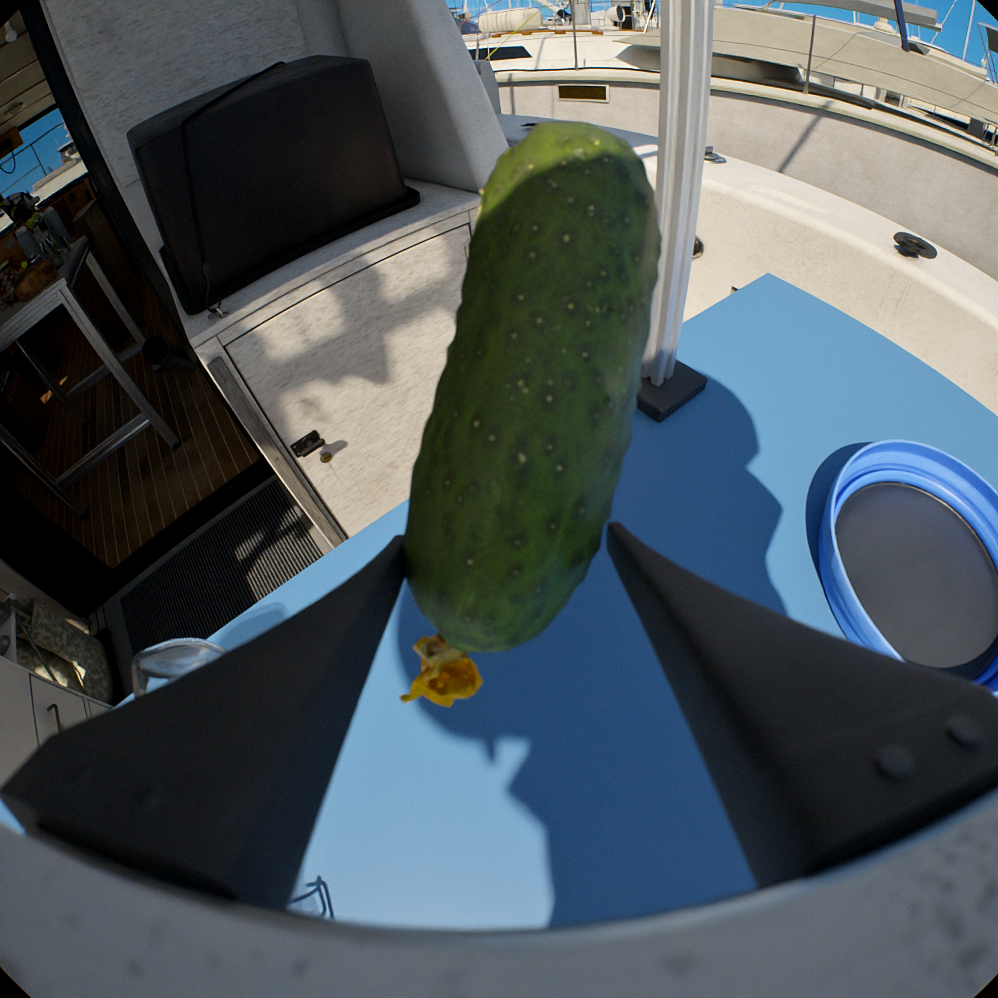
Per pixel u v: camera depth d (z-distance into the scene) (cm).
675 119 19.0
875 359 35.2
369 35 71.3
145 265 92.9
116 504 163.2
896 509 25.7
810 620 23.0
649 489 29.5
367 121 66.2
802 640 5.8
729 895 15.6
